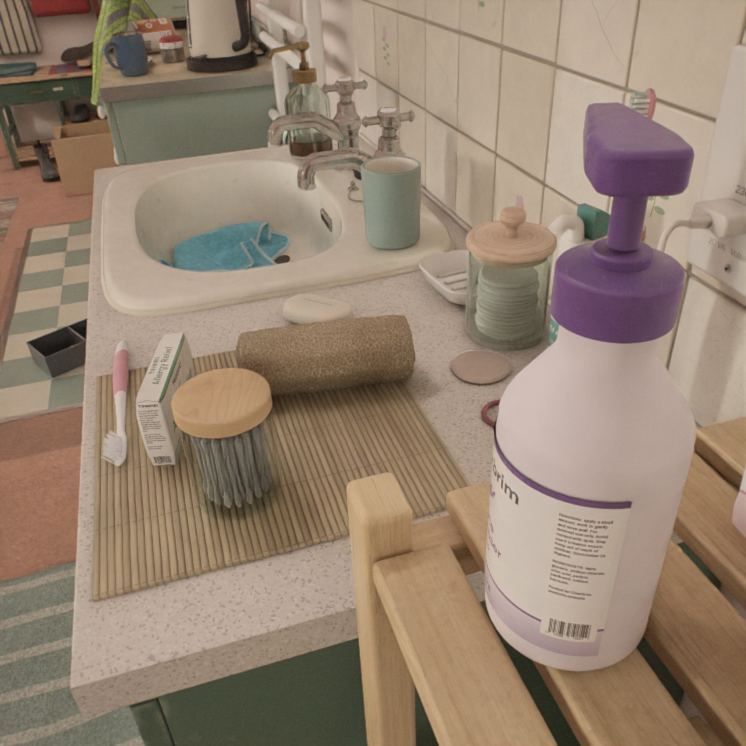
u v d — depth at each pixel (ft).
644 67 1.829
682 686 0.840
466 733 0.774
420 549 1.048
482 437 1.945
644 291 0.596
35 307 8.952
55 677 4.585
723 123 1.562
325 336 2.025
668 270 0.621
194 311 2.621
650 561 0.735
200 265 3.750
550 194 2.401
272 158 4.009
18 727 4.313
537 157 2.436
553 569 0.734
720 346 1.766
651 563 0.739
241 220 4.093
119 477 1.855
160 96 5.879
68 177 12.243
